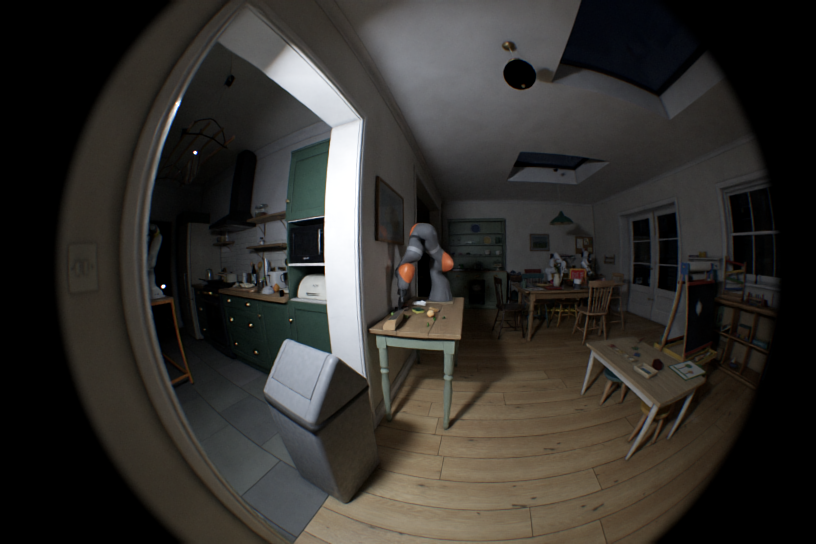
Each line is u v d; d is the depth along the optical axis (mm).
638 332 2147
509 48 819
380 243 1503
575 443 837
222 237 2420
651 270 2493
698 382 345
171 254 2223
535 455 855
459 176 3470
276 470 692
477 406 1470
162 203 1902
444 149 2500
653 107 784
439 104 1586
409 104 1588
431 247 1834
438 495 688
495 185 3847
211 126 1335
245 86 1039
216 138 1585
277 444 905
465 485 740
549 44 700
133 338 140
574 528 263
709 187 798
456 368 2145
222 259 2592
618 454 576
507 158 2631
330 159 1156
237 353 1808
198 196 2712
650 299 2462
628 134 1318
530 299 2631
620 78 839
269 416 1156
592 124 1425
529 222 4815
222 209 2577
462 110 1660
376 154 1382
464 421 1304
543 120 1614
